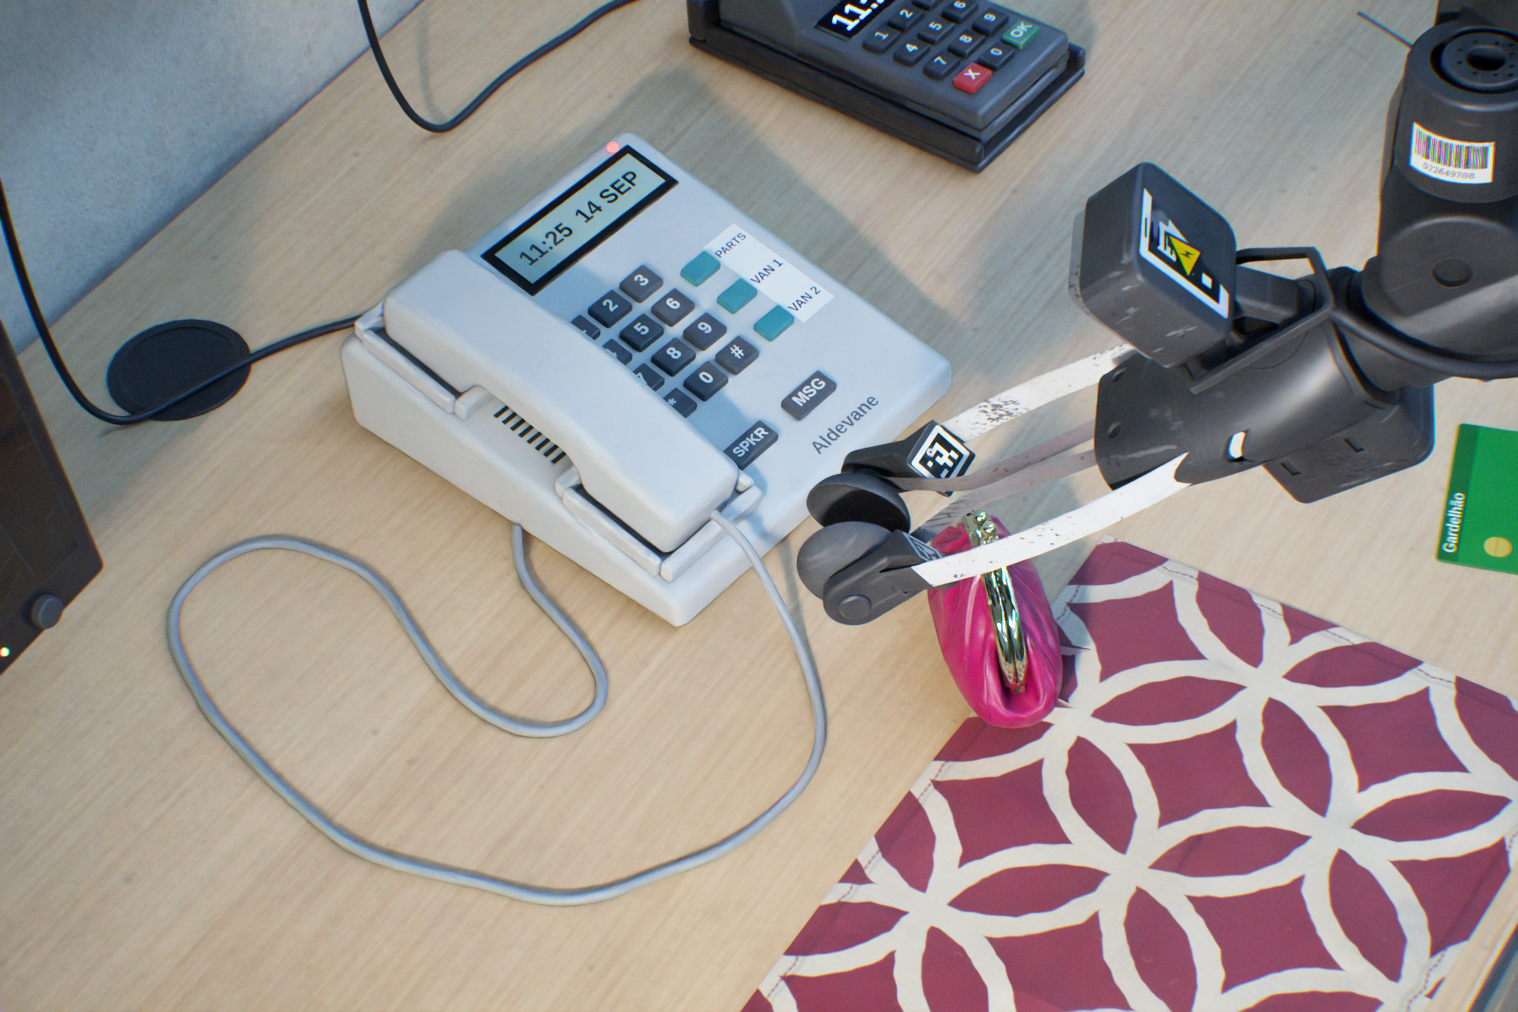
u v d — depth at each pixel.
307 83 1.483
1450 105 0.819
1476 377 0.879
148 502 1.273
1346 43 1.449
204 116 1.420
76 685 1.201
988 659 1.122
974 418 1.027
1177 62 1.446
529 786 1.151
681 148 1.422
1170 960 1.076
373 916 1.111
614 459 1.183
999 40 1.412
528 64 1.472
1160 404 0.937
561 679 1.189
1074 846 1.114
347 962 1.097
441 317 1.218
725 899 1.108
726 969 1.085
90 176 1.364
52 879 1.133
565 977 1.087
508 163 1.421
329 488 1.273
